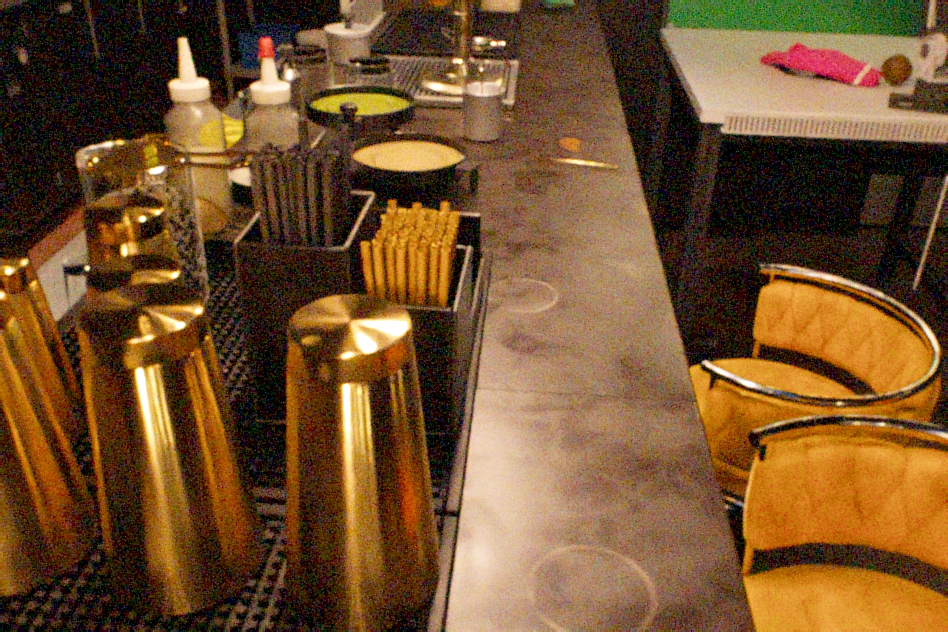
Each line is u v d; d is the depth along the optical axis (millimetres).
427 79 1442
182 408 441
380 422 429
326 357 409
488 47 1731
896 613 854
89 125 3729
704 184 2171
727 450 1237
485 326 794
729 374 1198
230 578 496
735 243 3554
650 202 3144
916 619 848
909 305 3116
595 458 631
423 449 466
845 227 3626
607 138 1281
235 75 4950
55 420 501
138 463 445
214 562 484
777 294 1503
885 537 889
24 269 561
